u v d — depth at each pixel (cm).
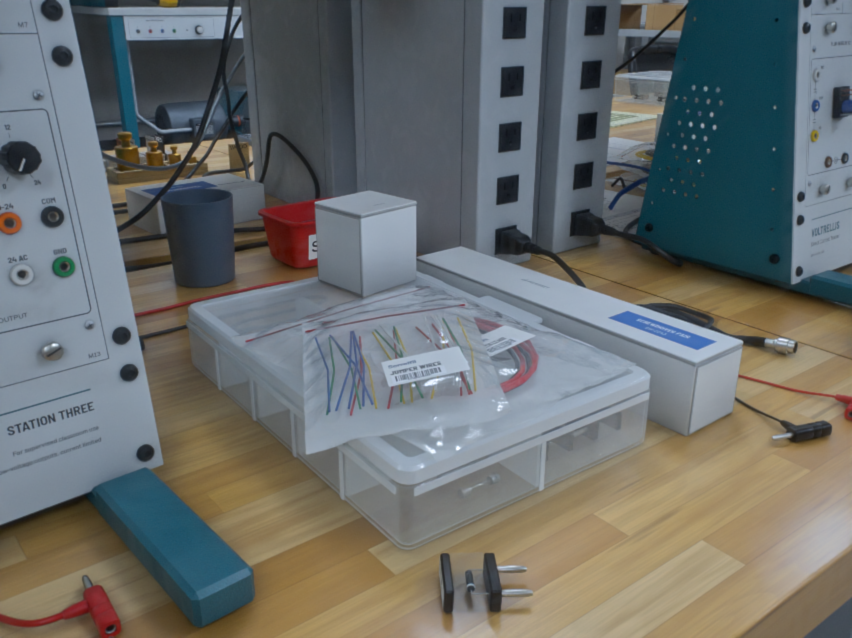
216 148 171.0
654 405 61.1
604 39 95.7
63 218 46.8
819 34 81.7
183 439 59.0
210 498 52.1
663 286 90.3
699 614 42.5
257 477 54.3
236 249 102.5
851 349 74.3
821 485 53.8
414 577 45.0
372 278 70.8
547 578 45.0
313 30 109.6
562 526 49.4
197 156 162.4
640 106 236.9
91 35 316.9
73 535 48.6
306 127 116.8
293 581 44.7
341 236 70.3
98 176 48.0
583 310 66.6
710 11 86.2
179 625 41.7
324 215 71.2
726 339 61.1
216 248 88.3
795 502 51.9
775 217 85.5
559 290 71.2
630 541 48.1
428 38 91.3
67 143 46.6
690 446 58.2
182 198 91.7
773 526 49.6
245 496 52.3
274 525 49.4
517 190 93.8
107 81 325.1
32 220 46.0
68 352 48.1
